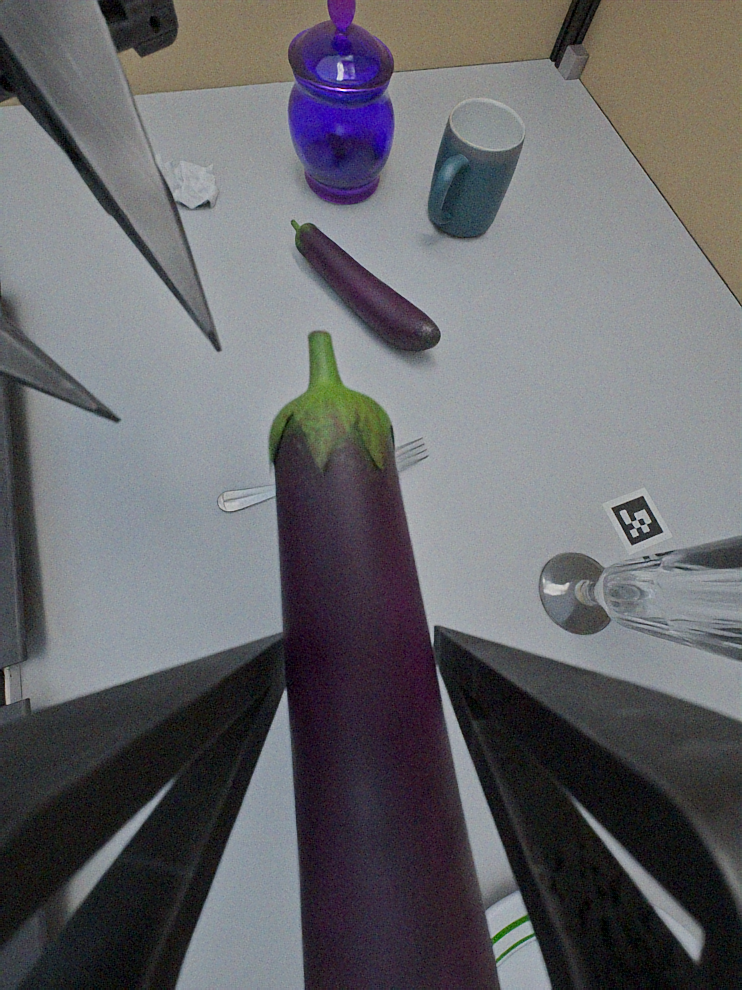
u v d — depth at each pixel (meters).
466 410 0.369
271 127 0.464
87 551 0.298
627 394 0.392
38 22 0.060
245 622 0.293
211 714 0.056
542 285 0.427
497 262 0.431
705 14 0.404
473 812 0.270
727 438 0.387
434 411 0.365
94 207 0.402
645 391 0.396
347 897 0.068
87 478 0.315
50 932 0.231
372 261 0.415
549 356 0.398
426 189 0.457
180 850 0.054
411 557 0.081
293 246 0.411
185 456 0.329
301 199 0.433
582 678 0.054
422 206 0.447
